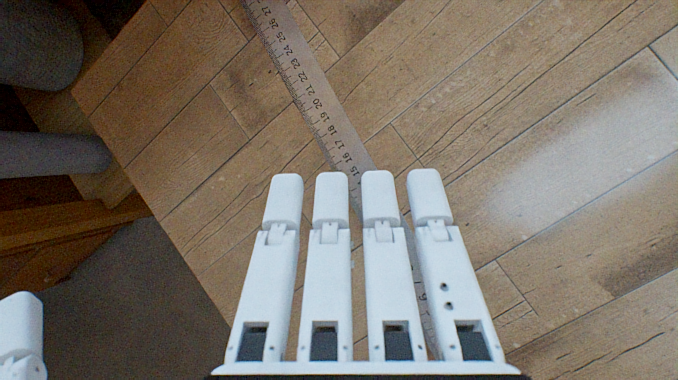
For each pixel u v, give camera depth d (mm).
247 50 245
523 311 213
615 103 190
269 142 247
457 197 217
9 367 108
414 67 216
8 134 674
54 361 1344
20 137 688
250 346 101
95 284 1248
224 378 82
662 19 181
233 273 266
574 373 209
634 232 193
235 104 251
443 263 118
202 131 261
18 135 689
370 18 220
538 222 206
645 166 189
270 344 100
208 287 273
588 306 203
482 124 209
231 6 245
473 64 207
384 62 220
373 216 138
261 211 254
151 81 269
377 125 226
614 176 193
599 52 190
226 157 258
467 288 110
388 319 103
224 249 266
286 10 233
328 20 227
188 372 1175
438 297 109
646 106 186
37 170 718
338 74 229
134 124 277
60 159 748
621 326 200
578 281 203
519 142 204
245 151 253
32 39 752
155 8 261
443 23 209
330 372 85
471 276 113
